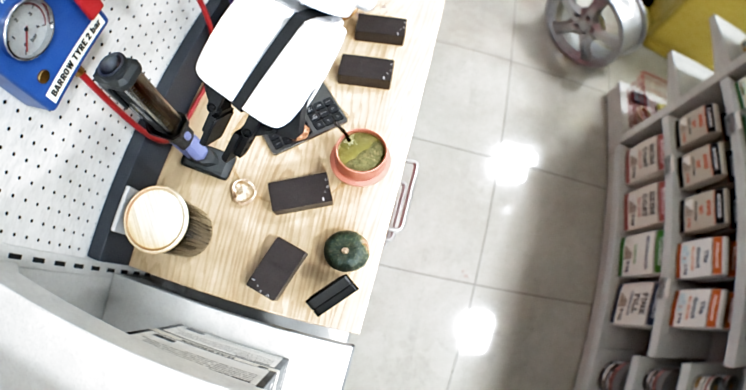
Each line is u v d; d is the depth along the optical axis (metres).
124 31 0.472
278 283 0.595
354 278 0.641
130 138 0.581
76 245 0.488
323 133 0.712
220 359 0.455
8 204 0.335
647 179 1.435
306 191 0.641
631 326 1.254
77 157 0.456
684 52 1.879
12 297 0.239
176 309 0.599
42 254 0.409
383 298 1.497
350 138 0.625
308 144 0.703
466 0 1.976
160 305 0.598
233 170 0.679
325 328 0.965
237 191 0.659
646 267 1.257
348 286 0.545
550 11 1.834
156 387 0.236
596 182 1.712
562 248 1.606
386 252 1.551
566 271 1.577
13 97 0.308
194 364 0.286
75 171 0.458
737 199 0.847
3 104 0.296
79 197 0.479
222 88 0.304
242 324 0.603
